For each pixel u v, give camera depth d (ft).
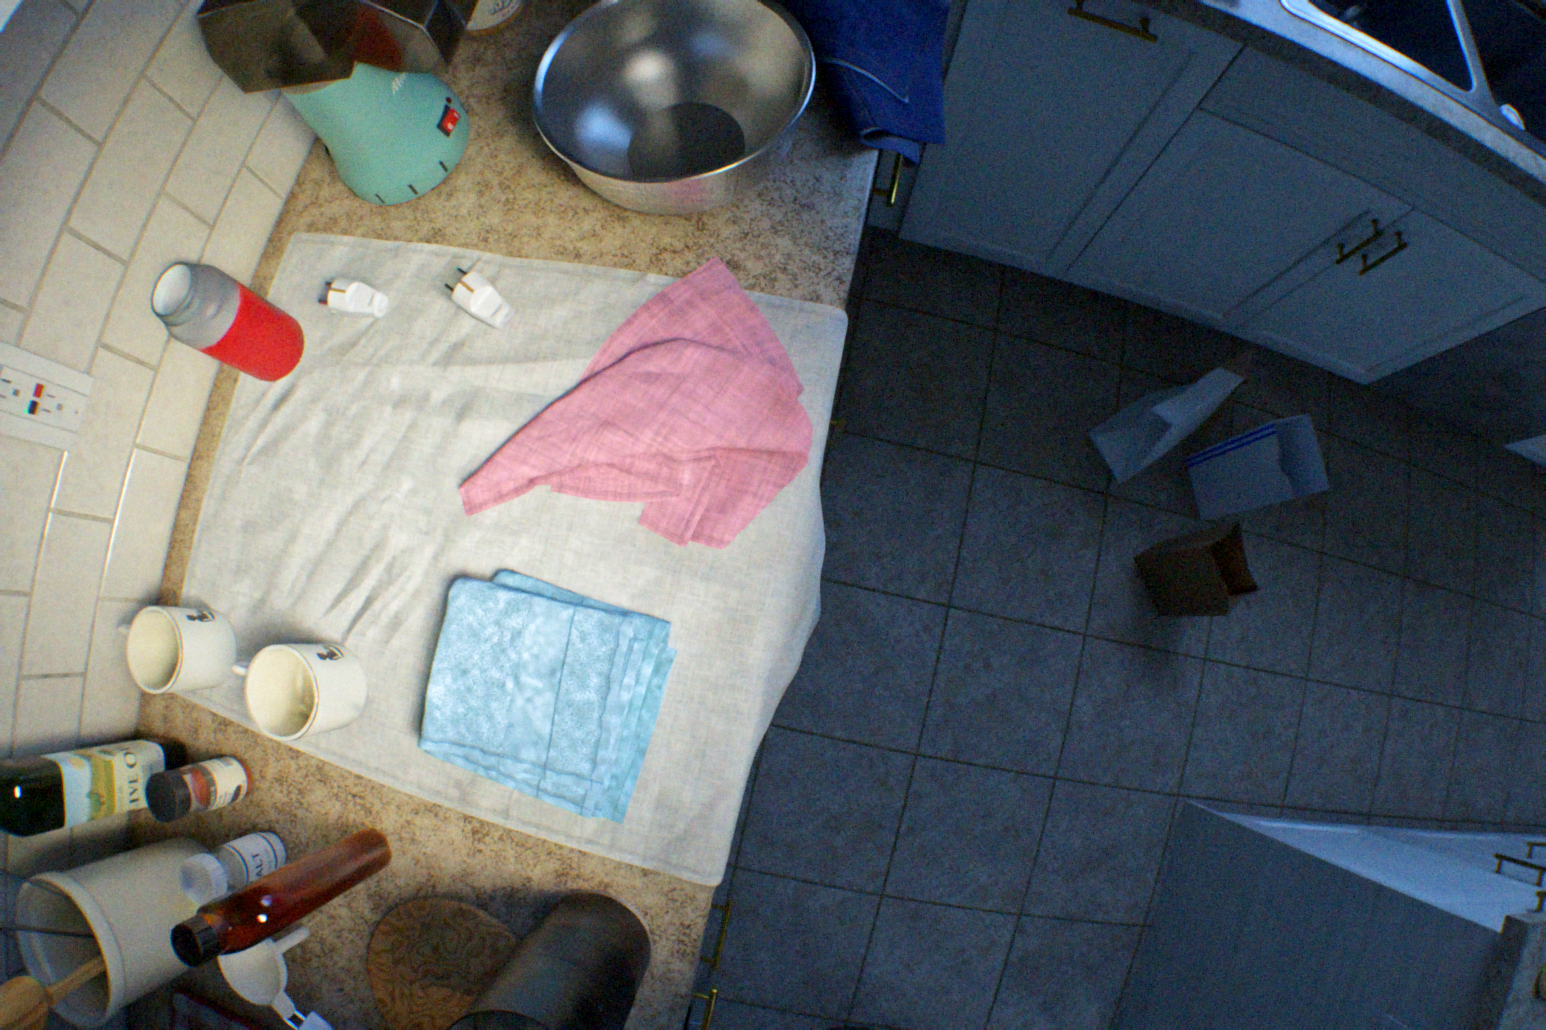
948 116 3.400
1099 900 4.519
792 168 2.005
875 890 4.539
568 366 1.910
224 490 1.857
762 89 1.956
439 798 1.744
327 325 1.930
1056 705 4.720
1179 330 5.116
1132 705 4.719
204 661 1.637
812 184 1.997
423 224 1.980
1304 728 4.686
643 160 1.997
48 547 1.348
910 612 4.805
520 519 1.851
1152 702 4.721
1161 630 4.793
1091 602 4.823
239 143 1.695
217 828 1.714
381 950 1.648
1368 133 2.450
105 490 1.531
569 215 1.981
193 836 1.707
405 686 1.785
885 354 5.055
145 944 1.272
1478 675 4.731
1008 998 4.416
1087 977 4.433
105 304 1.392
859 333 5.075
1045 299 5.132
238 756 1.748
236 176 1.737
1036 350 5.073
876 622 4.795
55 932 1.108
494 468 1.816
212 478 1.862
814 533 2.034
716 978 4.439
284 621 1.804
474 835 1.735
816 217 1.981
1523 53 2.556
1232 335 5.120
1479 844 3.758
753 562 1.839
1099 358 5.075
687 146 2.004
